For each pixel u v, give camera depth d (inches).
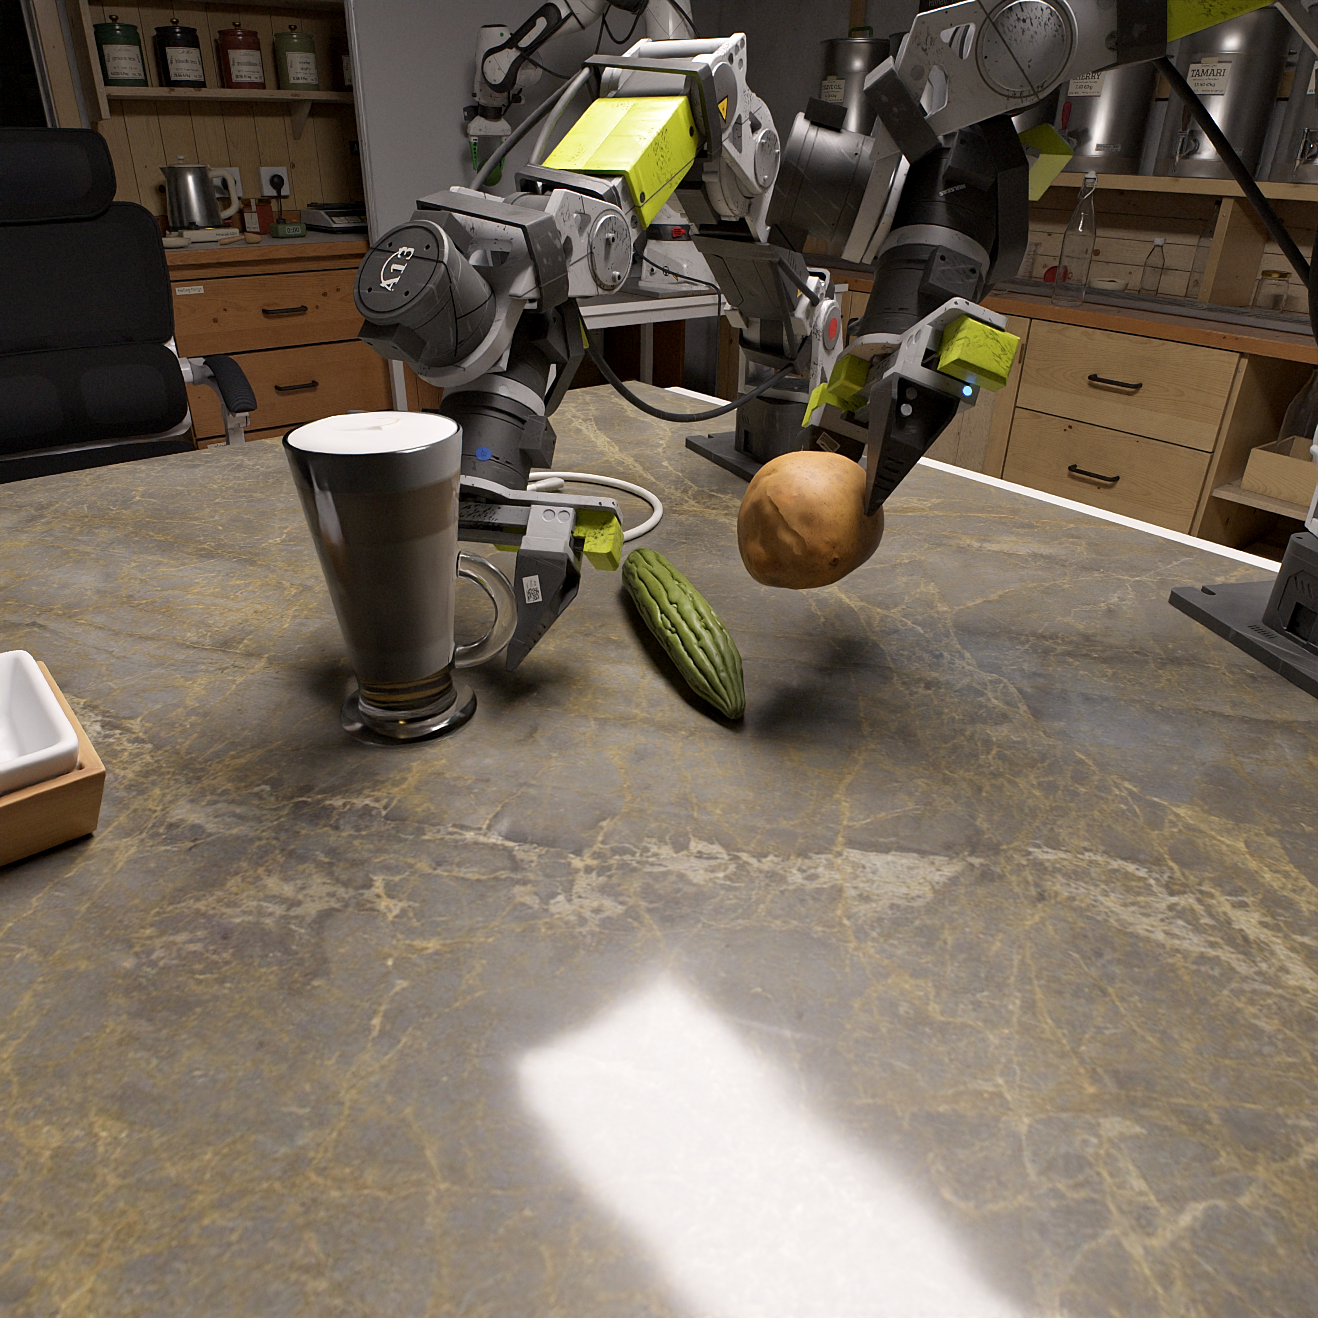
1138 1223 9.96
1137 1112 11.19
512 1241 9.78
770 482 17.38
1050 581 25.63
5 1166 10.32
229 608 23.44
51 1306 9.01
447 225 17.58
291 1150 10.64
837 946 13.62
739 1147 10.79
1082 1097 11.38
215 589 24.45
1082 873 15.06
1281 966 13.27
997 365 15.97
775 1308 9.21
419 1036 12.11
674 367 141.03
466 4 97.01
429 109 99.07
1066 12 15.83
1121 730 18.91
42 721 15.45
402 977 12.99
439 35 96.64
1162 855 15.46
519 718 19.04
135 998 12.53
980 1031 12.28
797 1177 10.46
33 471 78.46
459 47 98.37
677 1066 11.77
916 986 12.96
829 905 14.38
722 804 16.60
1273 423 89.66
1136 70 91.84
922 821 16.23
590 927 13.91
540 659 21.27
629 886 14.71
